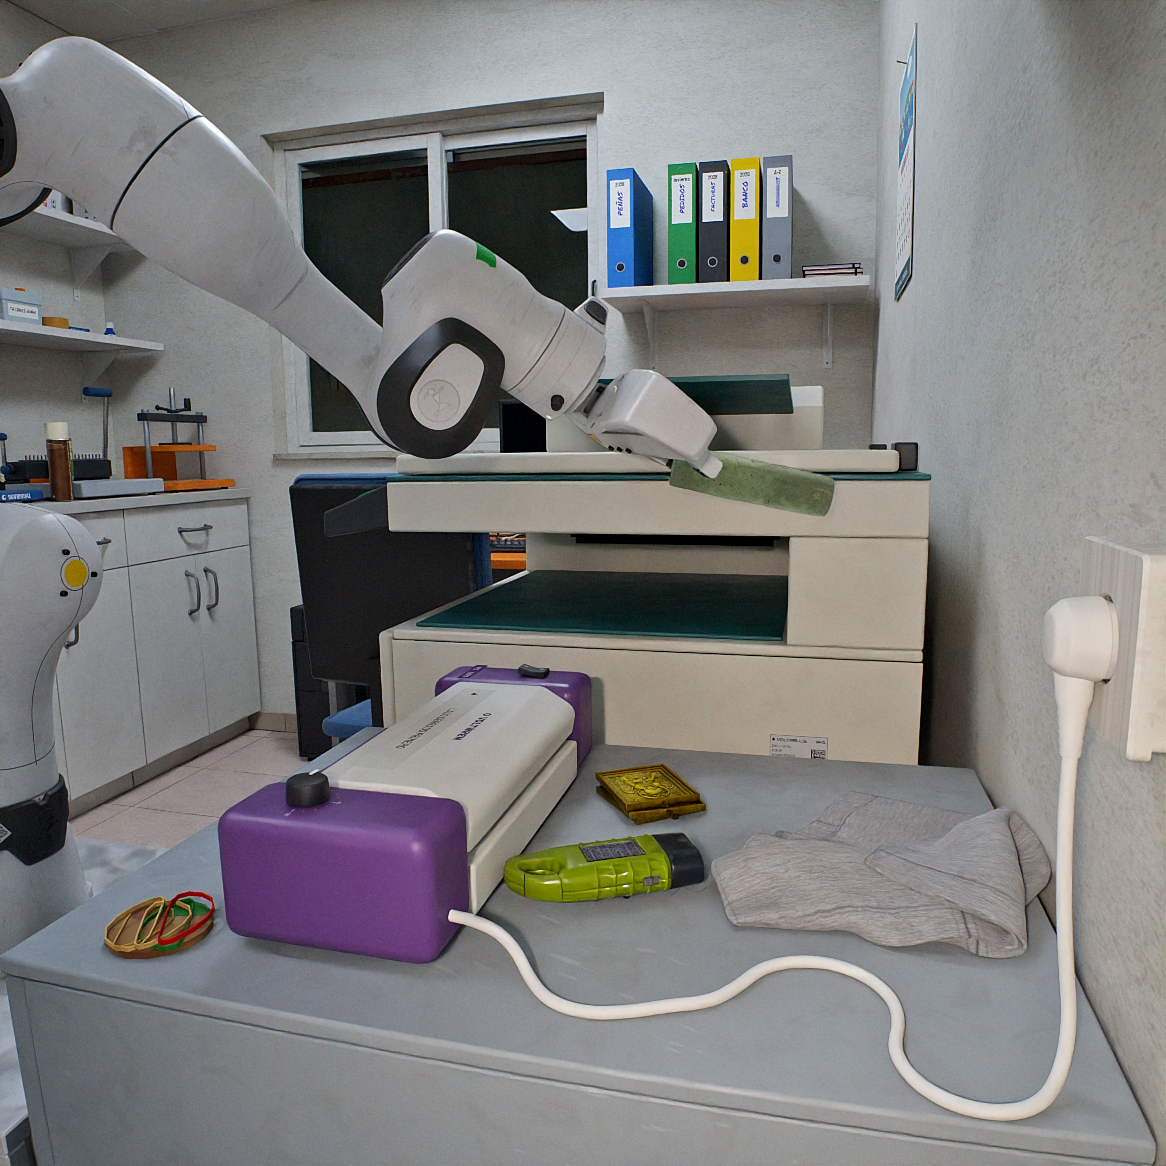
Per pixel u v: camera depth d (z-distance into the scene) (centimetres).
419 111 277.1
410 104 277.5
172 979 48.9
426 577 163.0
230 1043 47.1
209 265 64.2
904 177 164.9
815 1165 39.6
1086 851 51.7
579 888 55.3
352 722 185.4
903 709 88.5
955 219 106.7
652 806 70.0
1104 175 50.8
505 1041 43.7
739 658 91.9
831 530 87.8
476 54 269.9
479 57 269.8
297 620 283.3
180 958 51.0
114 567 251.9
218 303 305.0
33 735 71.7
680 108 257.6
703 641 93.3
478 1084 43.5
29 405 287.1
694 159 258.8
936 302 123.1
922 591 86.5
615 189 238.0
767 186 228.4
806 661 90.2
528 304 71.3
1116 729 35.7
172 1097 48.9
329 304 76.1
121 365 318.8
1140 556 33.7
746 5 248.6
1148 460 43.9
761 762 83.1
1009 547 75.1
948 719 104.7
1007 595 75.4
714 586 127.4
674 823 69.7
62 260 297.5
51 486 234.6
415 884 47.9
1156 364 42.9
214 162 61.1
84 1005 49.5
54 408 297.2
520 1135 43.3
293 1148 47.2
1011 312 75.7
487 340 70.0
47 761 73.6
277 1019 46.0
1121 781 46.4
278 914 50.4
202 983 48.5
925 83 136.4
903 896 53.3
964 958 50.1
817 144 249.8
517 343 71.4
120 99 58.2
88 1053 50.1
